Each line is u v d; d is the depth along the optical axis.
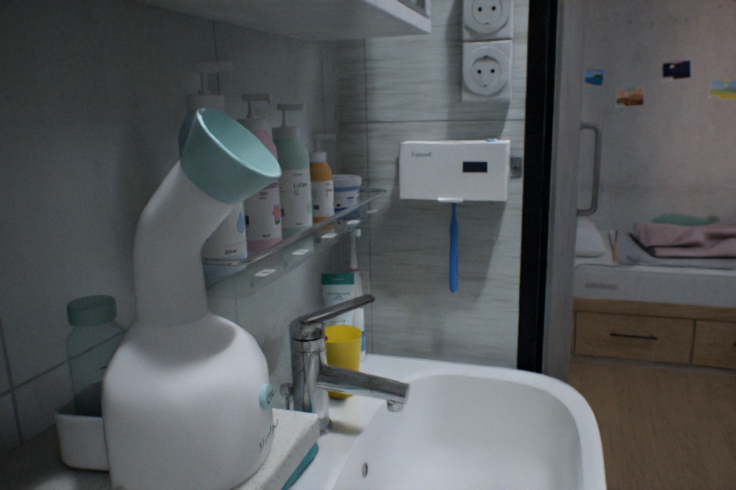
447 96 0.913
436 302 0.995
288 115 0.808
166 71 0.556
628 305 2.728
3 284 0.402
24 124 0.412
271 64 0.754
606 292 2.766
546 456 0.859
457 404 0.931
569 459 0.789
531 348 0.960
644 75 3.346
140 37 0.520
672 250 2.840
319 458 0.708
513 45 0.868
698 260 2.776
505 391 0.906
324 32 0.751
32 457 0.401
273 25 0.675
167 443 0.333
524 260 0.931
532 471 0.870
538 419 0.877
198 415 0.336
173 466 0.336
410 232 0.981
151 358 0.342
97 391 0.422
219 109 0.517
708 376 2.688
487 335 0.981
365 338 1.050
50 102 0.432
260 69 0.728
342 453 0.718
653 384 2.628
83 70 0.460
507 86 0.856
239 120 0.594
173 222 0.339
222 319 0.390
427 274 0.988
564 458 0.810
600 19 3.350
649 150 3.426
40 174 0.426
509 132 0.898
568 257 1.462
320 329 0.731
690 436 2.213
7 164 0.400
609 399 2.507
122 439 0.334
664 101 3.345
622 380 2.674
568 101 1.130
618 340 2.778
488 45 0.851
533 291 0.938
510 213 0.925
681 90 3.307
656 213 3.490
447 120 0.922
